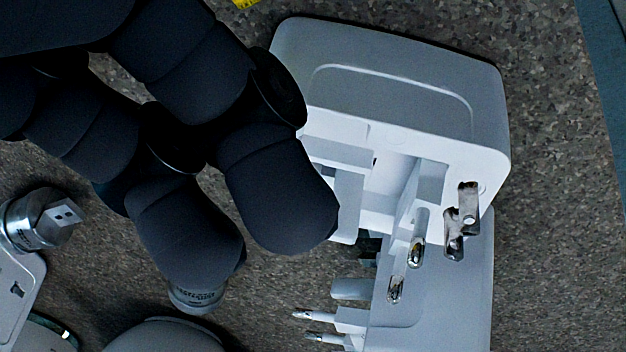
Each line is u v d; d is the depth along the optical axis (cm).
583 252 25.2
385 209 18.4
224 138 8.8
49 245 25.7
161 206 8.8
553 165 21.6
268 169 8.5
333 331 33.3
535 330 30.7
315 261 28.2
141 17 7.6
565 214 23.5
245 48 8.6
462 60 18.1
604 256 25.2
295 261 28.5
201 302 27.3
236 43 8.4
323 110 15.6
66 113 8.1
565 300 28.2
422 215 15.3
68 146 8.4
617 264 25.6
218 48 8.2
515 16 17.3
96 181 9.0
